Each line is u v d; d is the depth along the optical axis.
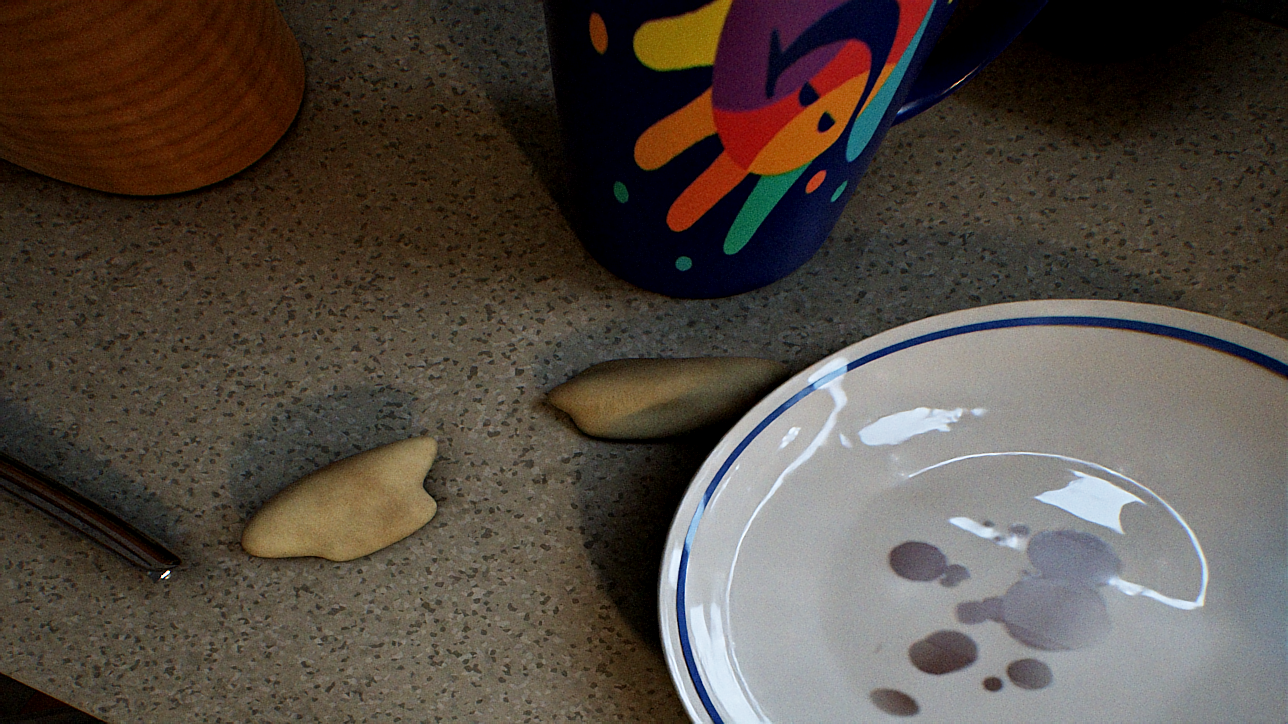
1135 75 0.128
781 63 0.073
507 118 0.133
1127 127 0.127
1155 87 0.128
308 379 0.132
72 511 0.121
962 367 0.113
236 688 0.129
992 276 0.127
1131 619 0.116
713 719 0.106
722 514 0.111
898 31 0.073
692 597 0.109
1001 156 0.128
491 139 0.133
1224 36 0.128
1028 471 0.118
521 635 0.127
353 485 0.115
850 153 0.094
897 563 0.116
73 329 0.135
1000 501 0.118
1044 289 0.126
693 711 0.105
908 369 0.112
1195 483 0.115
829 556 0.119
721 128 0.083
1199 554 0.116
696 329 0.129
